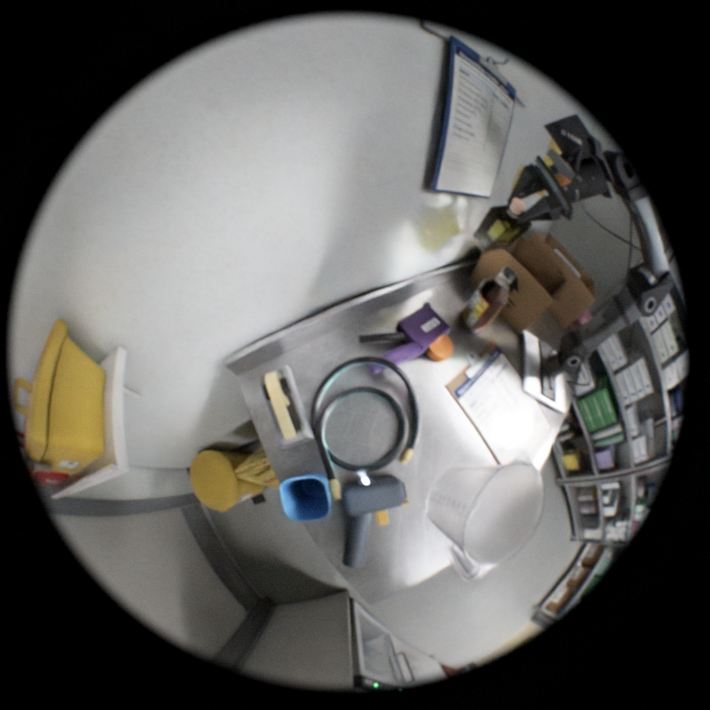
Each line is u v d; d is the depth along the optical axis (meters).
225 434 0.723
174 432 0.471
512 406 0.345
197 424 0.518
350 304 0.395
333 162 0.167
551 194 0.105
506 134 0.119
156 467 0.625
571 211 0.094
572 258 0.450
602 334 0.161
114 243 0.084
